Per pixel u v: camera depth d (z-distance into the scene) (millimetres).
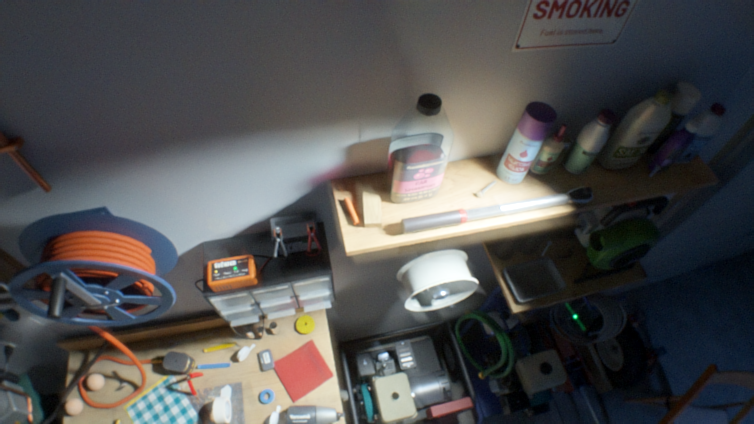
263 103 680
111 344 1349
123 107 615
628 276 1306
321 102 707
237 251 982
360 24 595
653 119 803
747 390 2108
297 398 1288
